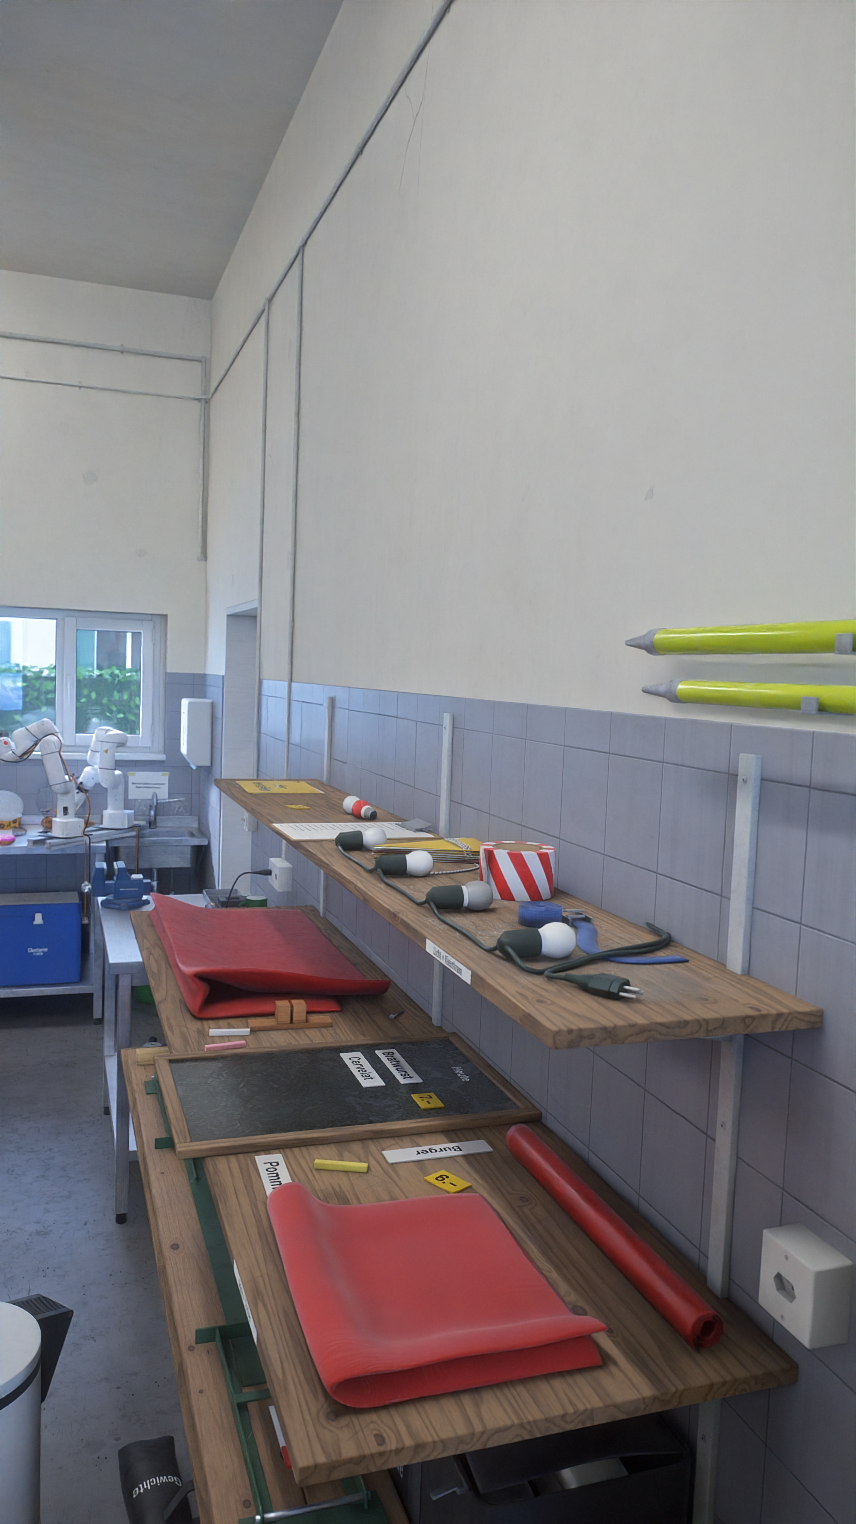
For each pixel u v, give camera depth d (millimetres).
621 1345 1219
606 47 1664
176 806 6055
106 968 4238
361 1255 1366
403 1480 1517
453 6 2312
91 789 5900
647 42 1549
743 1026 1132
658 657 1506
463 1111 1831
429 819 2389
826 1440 1156
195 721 5608
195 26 3360
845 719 1150
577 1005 1142
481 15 2158
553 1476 1457
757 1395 1269
